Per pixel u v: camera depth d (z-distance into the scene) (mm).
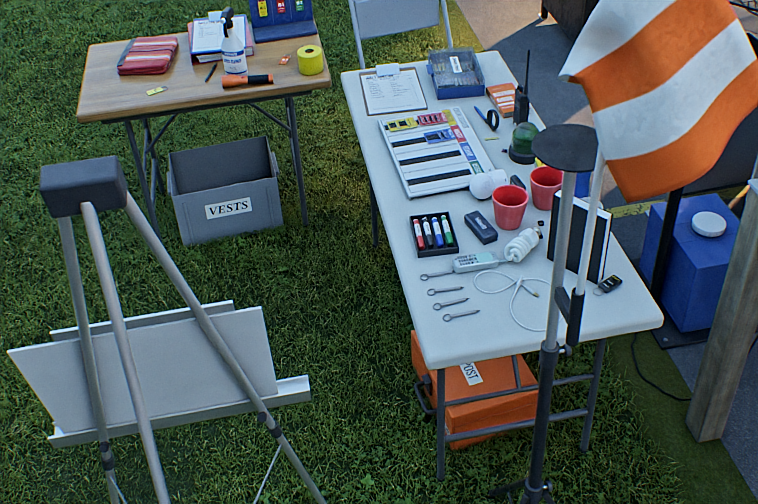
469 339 2153
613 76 1278
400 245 2452
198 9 5576
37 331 3328
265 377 1892
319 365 3113
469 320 2205
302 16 3580
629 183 1333
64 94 4786
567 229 1603
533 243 2375
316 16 5400
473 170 2684
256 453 2826
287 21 3577
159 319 1635
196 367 1799
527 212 2539
